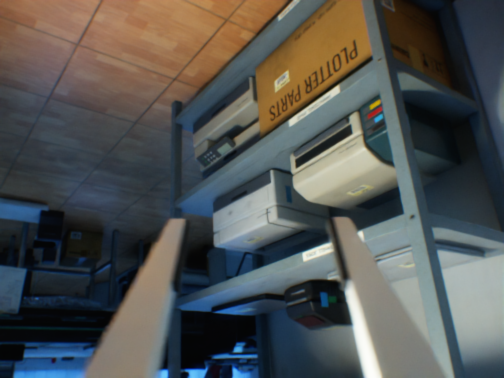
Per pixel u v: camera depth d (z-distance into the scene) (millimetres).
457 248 1091
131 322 120
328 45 1374
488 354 1196
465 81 1355
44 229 3158
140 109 2128
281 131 1370
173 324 1683
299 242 1742
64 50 1744
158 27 1659
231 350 3482
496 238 1087
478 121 1297
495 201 1213
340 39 1334
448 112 1304
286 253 1932
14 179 2731
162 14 1603
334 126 1296
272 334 1903
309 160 1381
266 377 1831
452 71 1450
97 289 5237
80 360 5704
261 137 1582
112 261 3523
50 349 3375
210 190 1725
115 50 1758
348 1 1337
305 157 1398
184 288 4543
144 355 110
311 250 1164
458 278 1302
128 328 118
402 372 105
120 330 118
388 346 111
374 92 1196
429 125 1254
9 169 2611
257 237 1657
